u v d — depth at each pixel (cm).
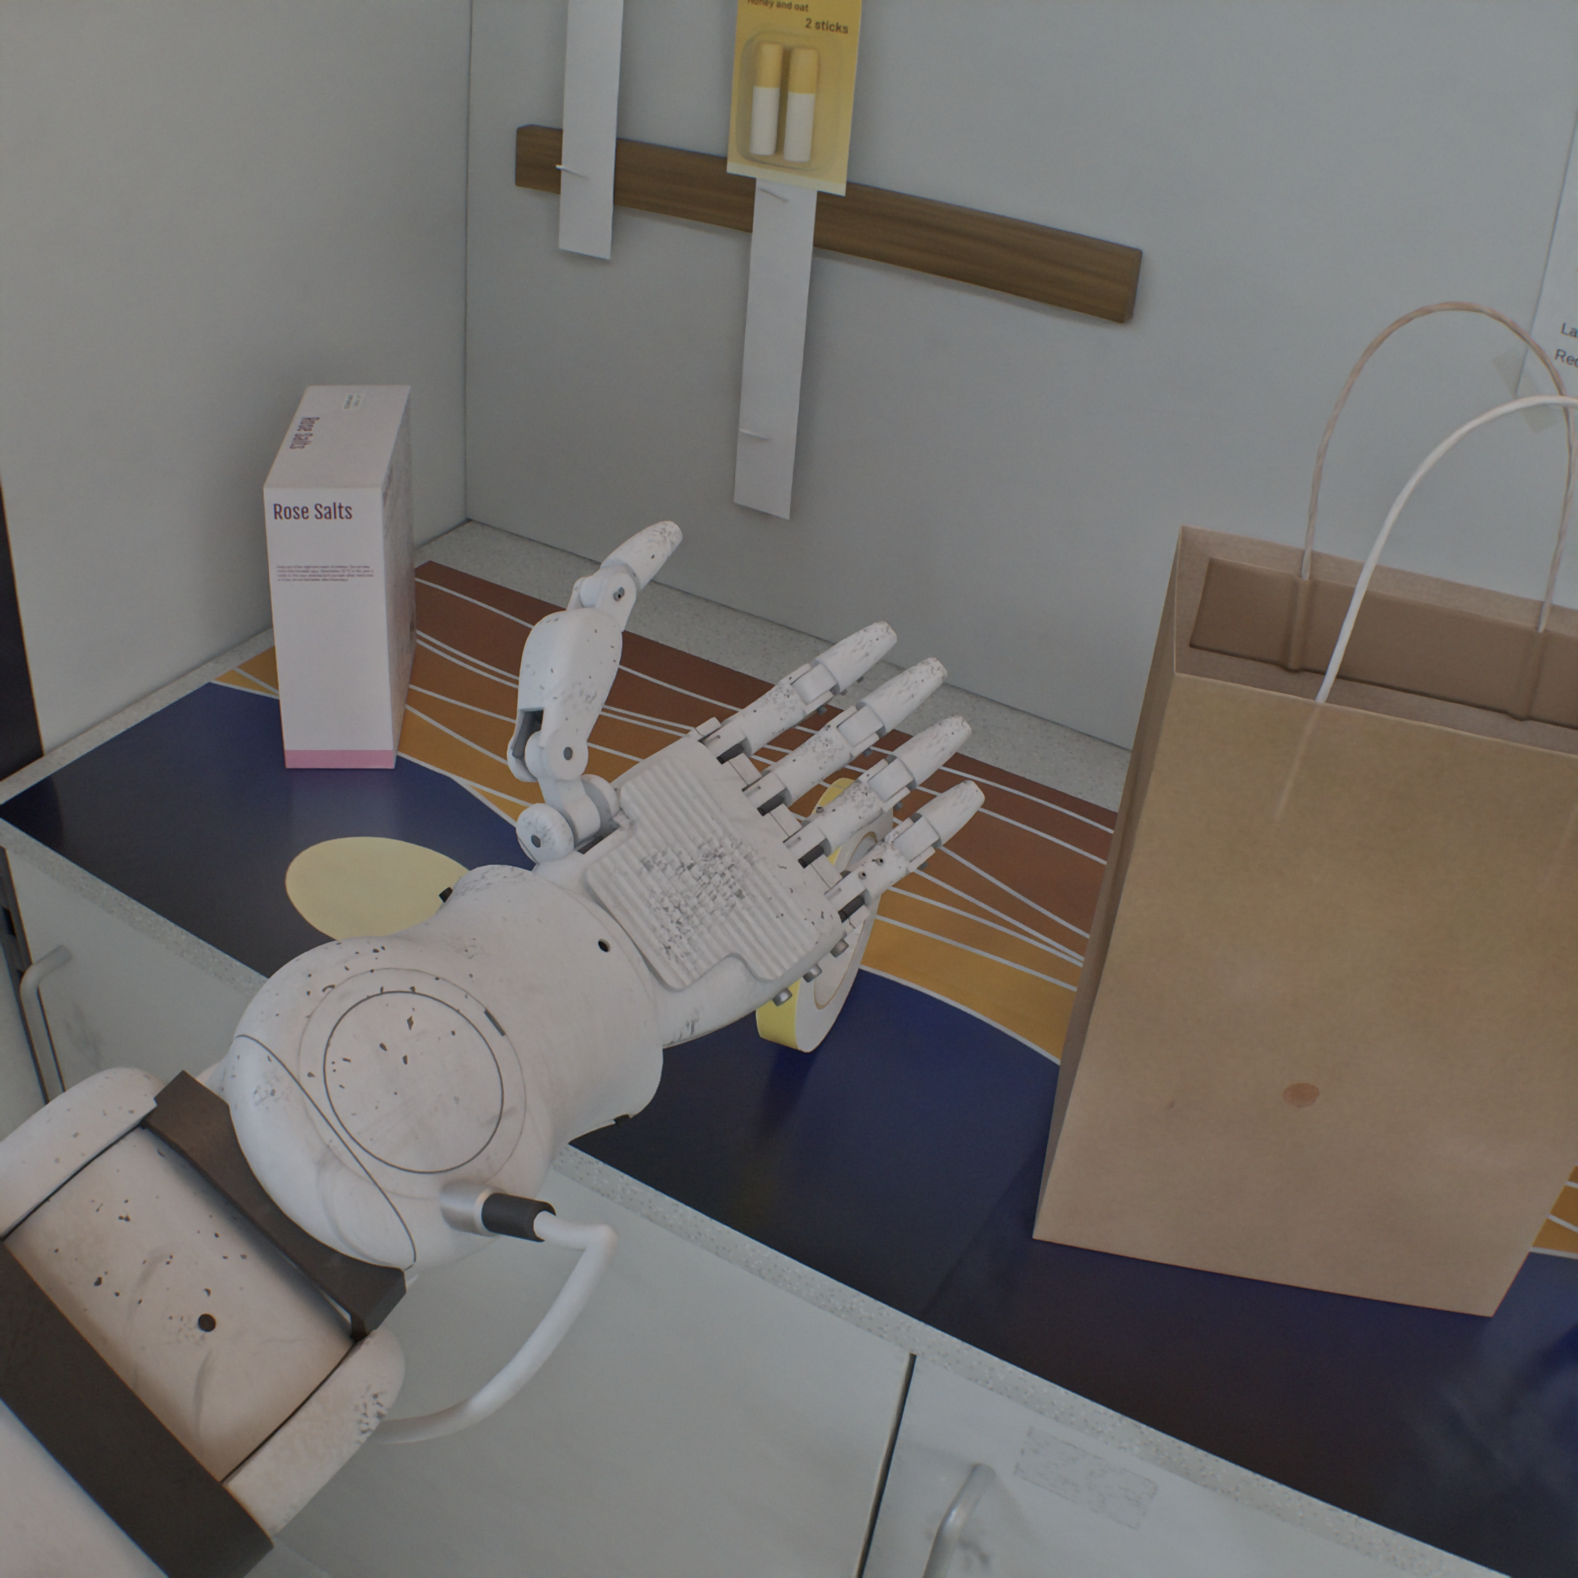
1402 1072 57.5
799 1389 71.6
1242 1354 61.5
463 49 98.7
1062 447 91.6
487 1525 97.1
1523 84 68.5
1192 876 55.2
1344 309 79.2
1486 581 81.6
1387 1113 58.6
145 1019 88.7
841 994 76.3
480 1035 37.1
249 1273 33.1
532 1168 36.4
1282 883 54.5
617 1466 84.0
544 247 103.7
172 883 81.2
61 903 88.2
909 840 53.5
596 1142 69.2
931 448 96.1
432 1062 36.1
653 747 94.8
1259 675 63.6
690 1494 81.5
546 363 108.1
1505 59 68.4
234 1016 82.7
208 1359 31.3
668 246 98.8
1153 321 85.1
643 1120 70.5
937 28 83.2
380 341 103.5
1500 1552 53.3
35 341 79.3
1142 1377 60.5
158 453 90.3
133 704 95.8
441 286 106.5
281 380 96.9
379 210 98.4
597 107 94.4
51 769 88.8
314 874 82.8
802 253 92.4
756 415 99.4
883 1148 70.1
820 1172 68.7
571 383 107.8
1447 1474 56.5
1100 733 99.0
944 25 82.9
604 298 103.2
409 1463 98.6
